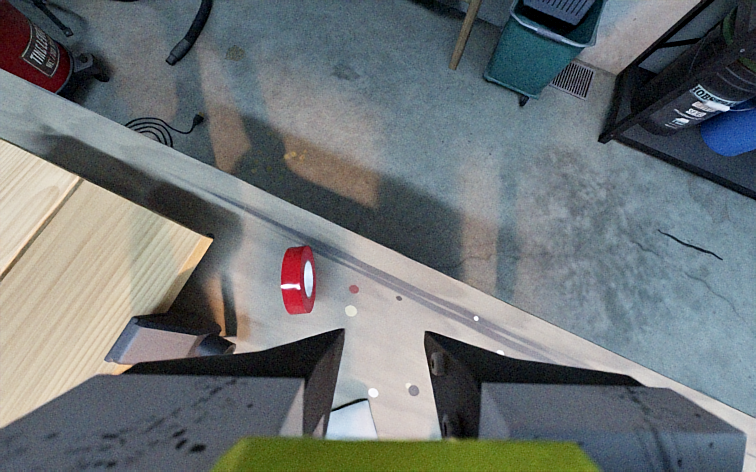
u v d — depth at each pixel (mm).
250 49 1276
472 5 1024
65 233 260
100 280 251
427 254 1095
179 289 267
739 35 794
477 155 1214
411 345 319
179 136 1152
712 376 1047
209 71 1235
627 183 1225
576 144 1258
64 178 272
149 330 225
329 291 328
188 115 1178
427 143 1213
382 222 1115
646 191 1221
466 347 82
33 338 237
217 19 1305
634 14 1132
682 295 1116
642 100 1168
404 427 299
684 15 1066
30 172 272
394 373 311
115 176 346
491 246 1118
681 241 1173
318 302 325
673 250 1161
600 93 1335
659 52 1211
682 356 1058
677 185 1237
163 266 257
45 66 986
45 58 982
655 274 1131
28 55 935
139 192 343
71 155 349
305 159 1161
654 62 1253
